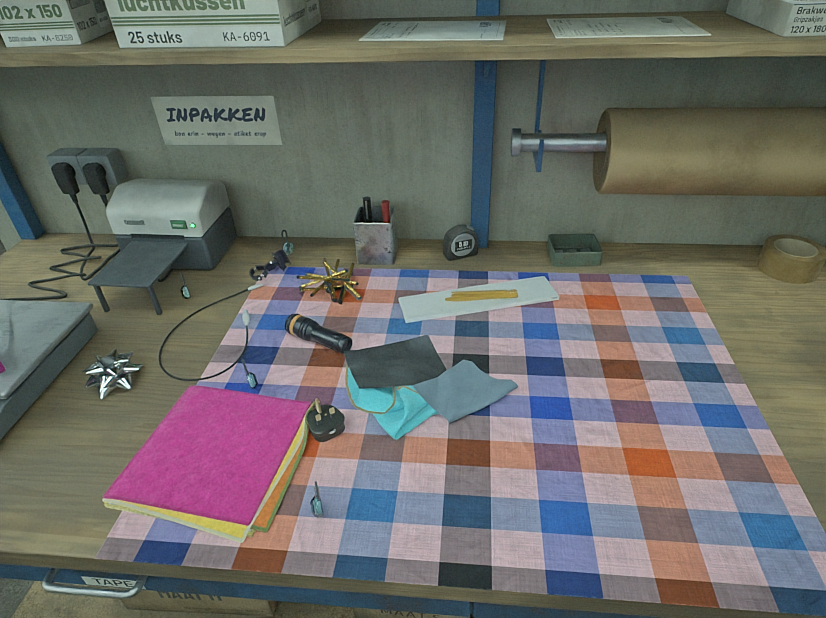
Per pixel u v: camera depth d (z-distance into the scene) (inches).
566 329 38.93
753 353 36.32
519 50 30.00
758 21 31.39
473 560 25.62
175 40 32.21
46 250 50.76
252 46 31.88
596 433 31.37
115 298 44.07
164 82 44.05
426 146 45.12
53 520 28.11
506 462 29.98
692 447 30.35
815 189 36.71
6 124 47.52
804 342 37.01
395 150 45.58
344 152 46.10
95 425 33.22
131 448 31.71
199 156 47.58
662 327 38.74
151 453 30.86
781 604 23.58
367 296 43.02
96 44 34.06
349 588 25.79
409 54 30.66
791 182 36.28
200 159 47.73
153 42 32.44
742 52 29.03
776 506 27.30
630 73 40.38
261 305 42.54
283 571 25.51
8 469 30.81
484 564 25.45
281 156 46.85
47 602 51.67
